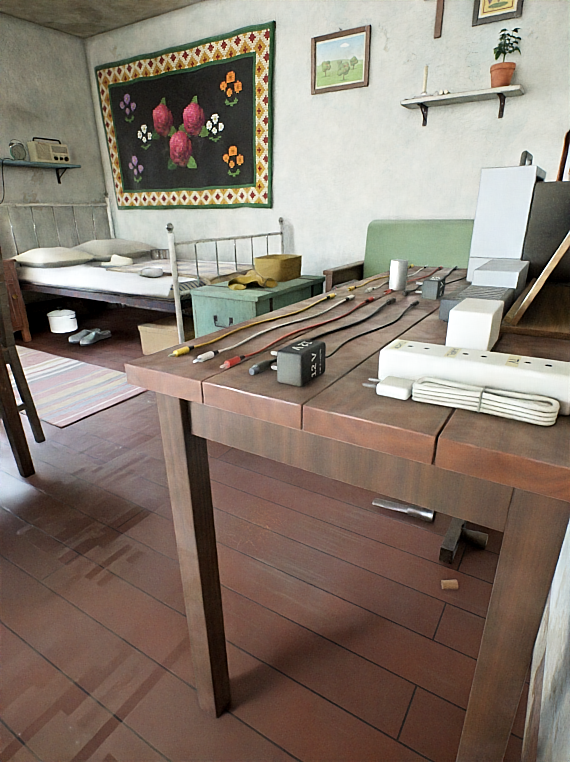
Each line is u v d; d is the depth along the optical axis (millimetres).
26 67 3509
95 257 3723
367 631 1069
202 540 734
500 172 1065
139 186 4030
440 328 767
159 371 589
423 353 506
